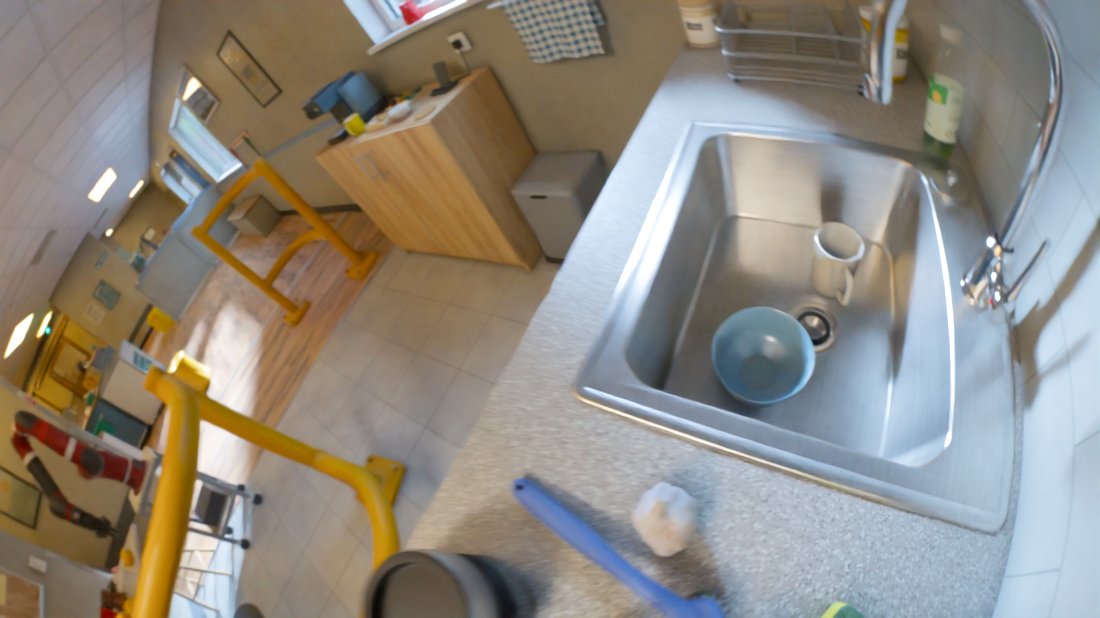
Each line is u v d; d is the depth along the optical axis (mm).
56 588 764
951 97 221
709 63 659
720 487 300
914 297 341
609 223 527
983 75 163
